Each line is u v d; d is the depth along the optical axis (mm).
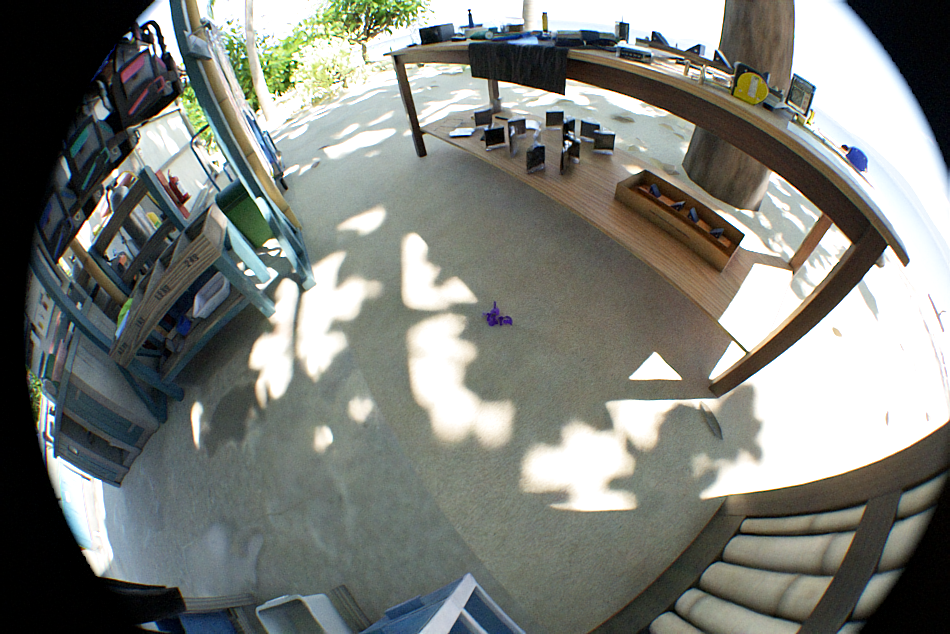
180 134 1872
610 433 809
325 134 2605
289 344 1074
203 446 823
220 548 576
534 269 1158
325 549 651
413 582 609
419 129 1620
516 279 1139
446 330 1045
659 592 472
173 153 1710
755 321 707
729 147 1126
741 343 678
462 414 883
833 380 727
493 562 641
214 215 831
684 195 952
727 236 884
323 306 1162
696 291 784
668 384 865
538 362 953
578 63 544
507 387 918
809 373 778
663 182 998
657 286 1071
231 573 522
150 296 605
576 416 849
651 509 671
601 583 573
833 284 317
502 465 793
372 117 2614
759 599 201
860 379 675
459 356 988
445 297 1123
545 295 1088
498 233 1287
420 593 589
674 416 807
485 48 661
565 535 668
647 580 552
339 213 1541
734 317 724
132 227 669
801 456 622
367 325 1088
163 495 639
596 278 1112
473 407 892
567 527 679
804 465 600
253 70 3697
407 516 722
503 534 685
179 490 681
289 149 2627
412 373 968
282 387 969
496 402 895
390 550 663
